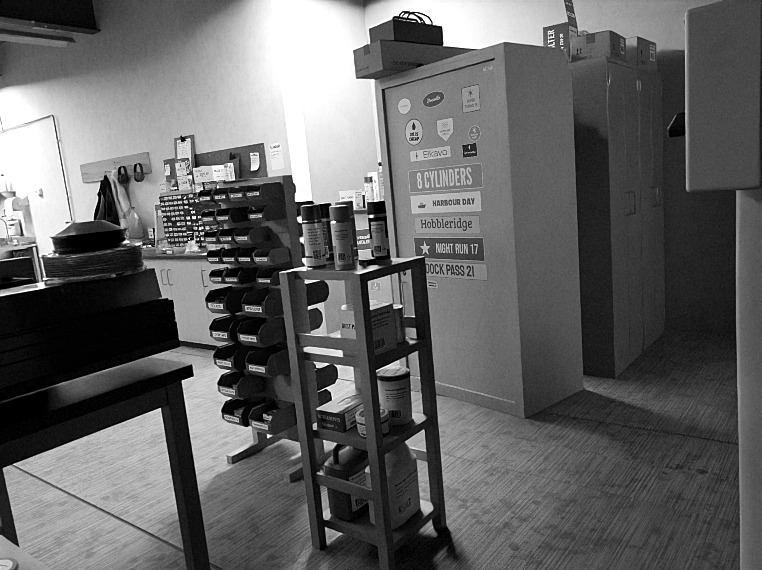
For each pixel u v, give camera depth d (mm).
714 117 536
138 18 5829
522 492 2435
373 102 5744
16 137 7864
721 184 543
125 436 3430
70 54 6690
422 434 3080
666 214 4377
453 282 3395
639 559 1959
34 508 2685
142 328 1274
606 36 3419
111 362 1223
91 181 6901
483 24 4939
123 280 1273
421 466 2737
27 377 1100
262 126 5086
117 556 2253
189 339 5298
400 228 3649
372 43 3296
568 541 2088
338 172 5418
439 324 3542
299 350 2060
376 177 4677
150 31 5755
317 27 5152
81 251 1193
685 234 4326
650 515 2195
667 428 2886
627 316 3758
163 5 5566
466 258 3288
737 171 533
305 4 5034
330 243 2081
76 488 2841
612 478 2477
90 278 1196
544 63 3047
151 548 2285
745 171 530
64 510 2641
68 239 1206
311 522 2174
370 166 5766
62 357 1147
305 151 5090
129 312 1250
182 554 2227
